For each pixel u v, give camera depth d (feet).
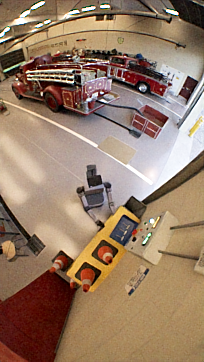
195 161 2.675
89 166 4.995
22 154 9.431
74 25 10.285
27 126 11.056
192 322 0.437
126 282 2.498
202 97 6.928
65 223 7.477
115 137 10.646
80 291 4.866
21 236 6.817
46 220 7.442
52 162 9.192
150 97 16.019
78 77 7.235
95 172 5.185
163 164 9.845
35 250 7.200
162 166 9.743
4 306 1.516
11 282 5.296
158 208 4.510
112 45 15.018
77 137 10.384
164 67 14.560
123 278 2.814
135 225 4.648
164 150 10.576
